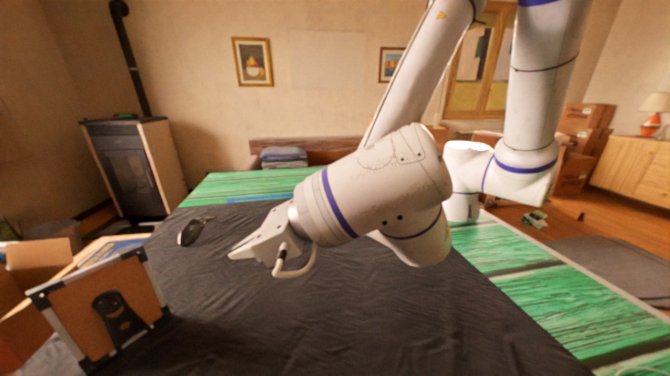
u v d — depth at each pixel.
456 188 0.889
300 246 0.289
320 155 2.967
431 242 0.316
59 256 0.926
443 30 0.429
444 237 0.333
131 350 0.451
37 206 2.104
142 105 2.550
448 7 0.433
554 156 0.645
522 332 0.486
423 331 0.488
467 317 0.519
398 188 0.235
